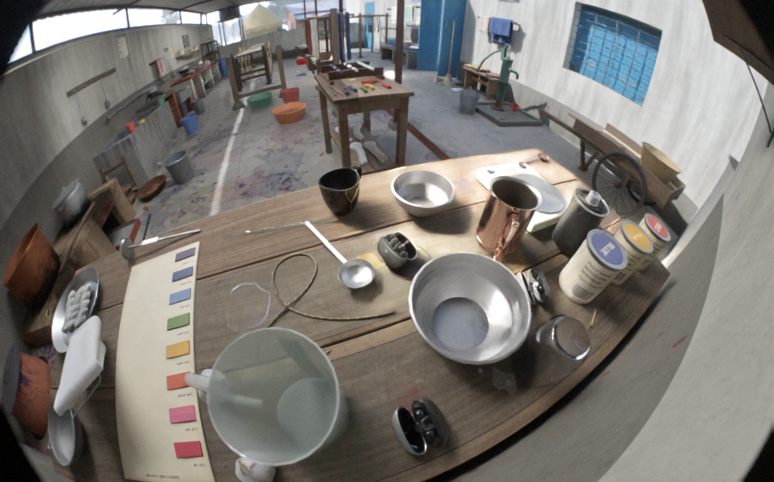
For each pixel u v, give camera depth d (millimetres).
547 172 675
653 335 238
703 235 387
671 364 121
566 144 2866
